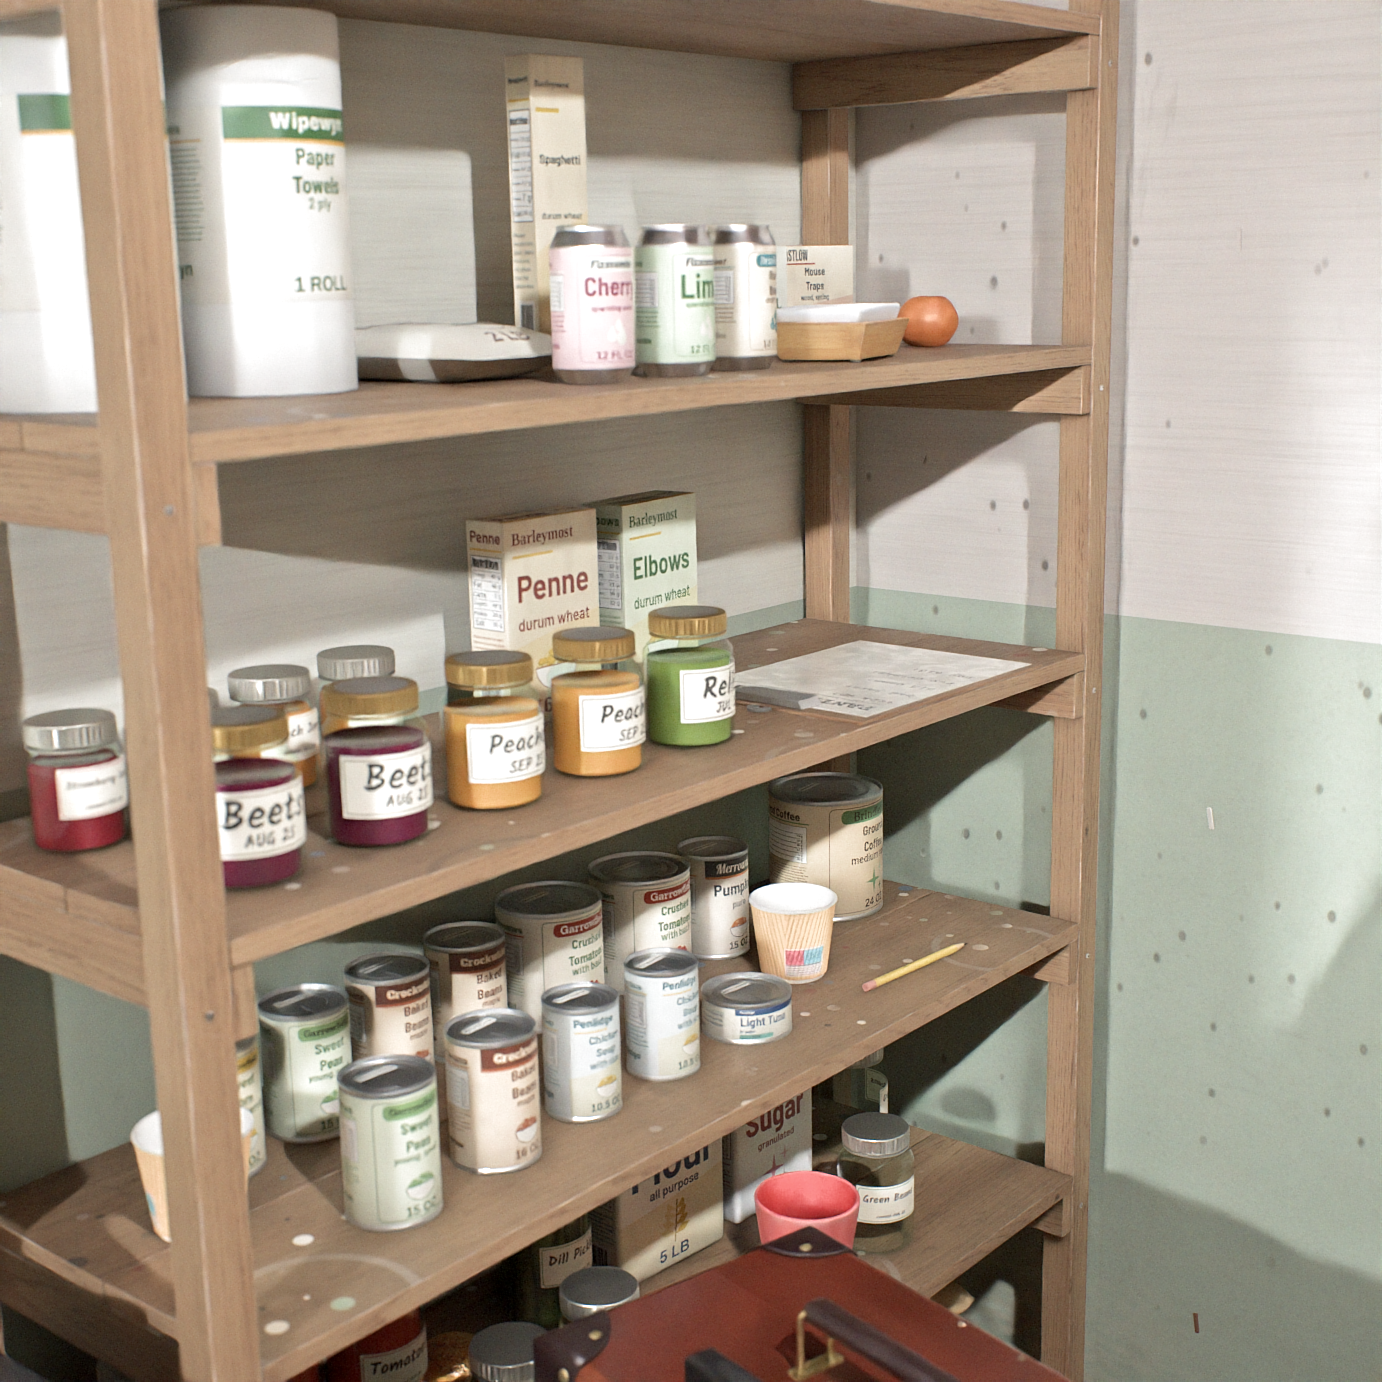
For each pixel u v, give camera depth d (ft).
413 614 5.992
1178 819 7.073
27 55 4.190
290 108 4.668
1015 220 7.053
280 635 5.607
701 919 6.642
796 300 6.493
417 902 4.444
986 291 7.182
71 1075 5.250
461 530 6.103
